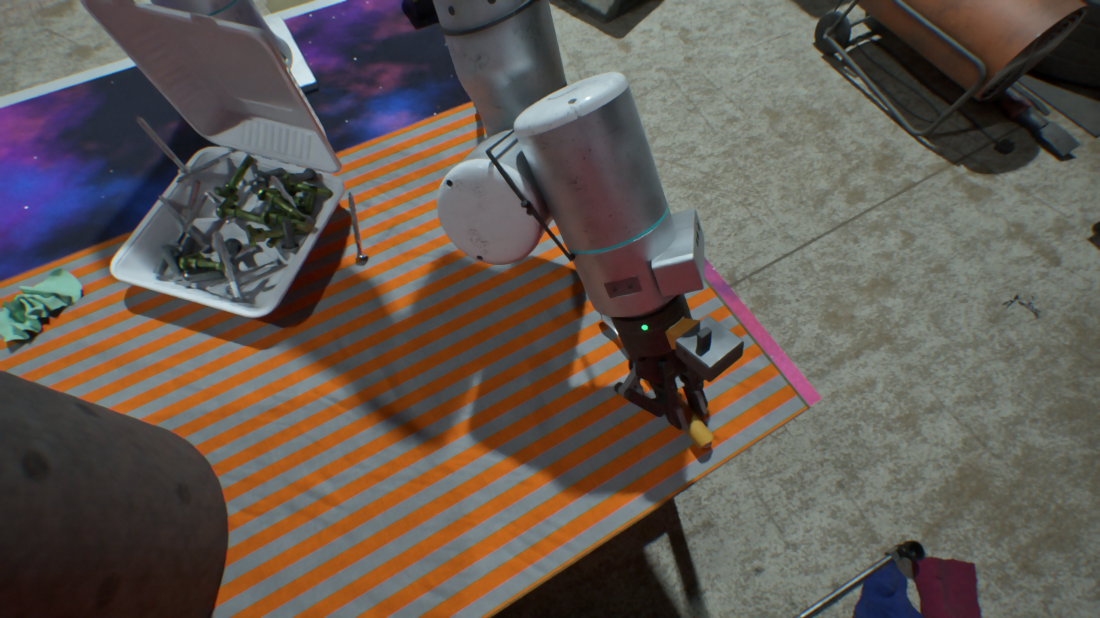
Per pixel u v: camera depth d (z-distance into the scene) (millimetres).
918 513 1252
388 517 547
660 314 468
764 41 2016
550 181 406
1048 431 1349
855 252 1586
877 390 1389
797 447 1317
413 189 742
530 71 468
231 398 601
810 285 1530
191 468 521
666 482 569
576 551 537
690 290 429
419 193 739
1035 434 1345
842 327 1471
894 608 1133
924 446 1325
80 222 706
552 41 474
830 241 1602
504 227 442
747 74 1930
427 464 572
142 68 597
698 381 552
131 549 403
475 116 808
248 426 587
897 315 1492
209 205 713
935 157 1765
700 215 1636
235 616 505
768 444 1319
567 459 578
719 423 599
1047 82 1929
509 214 433
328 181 696
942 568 1189
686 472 574
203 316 647
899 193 1692
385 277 677
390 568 526
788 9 2107
